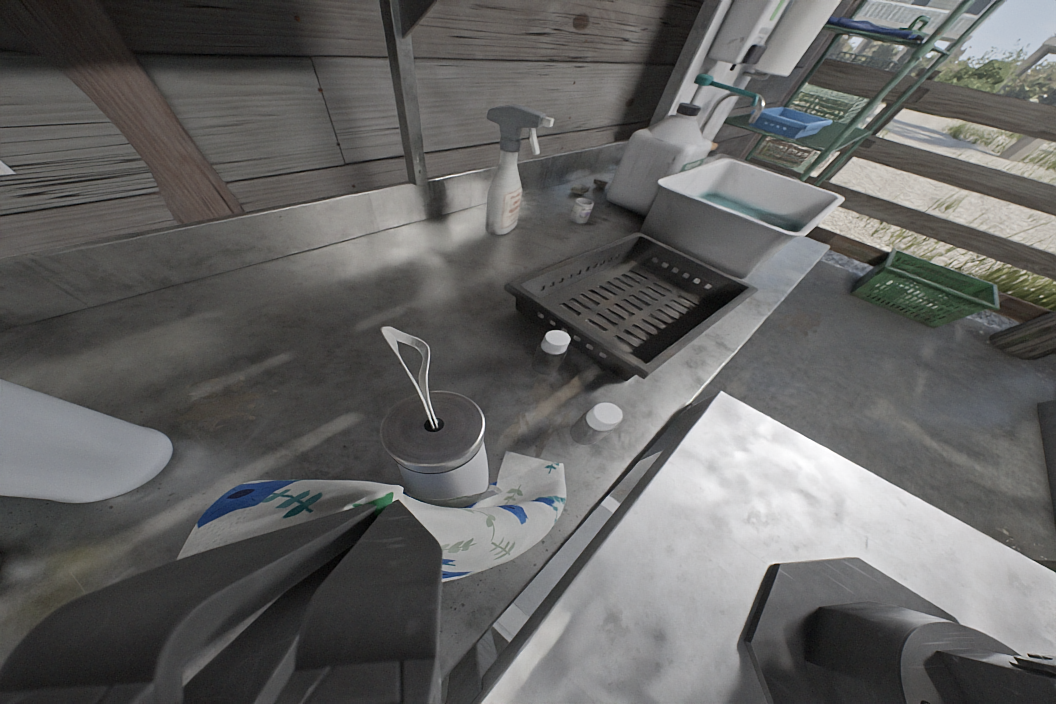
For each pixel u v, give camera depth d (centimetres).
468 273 63.3
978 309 197.6
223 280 53.5
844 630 26.9
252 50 45.4
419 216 72.5
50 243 46.2
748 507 36.3
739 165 89.0
